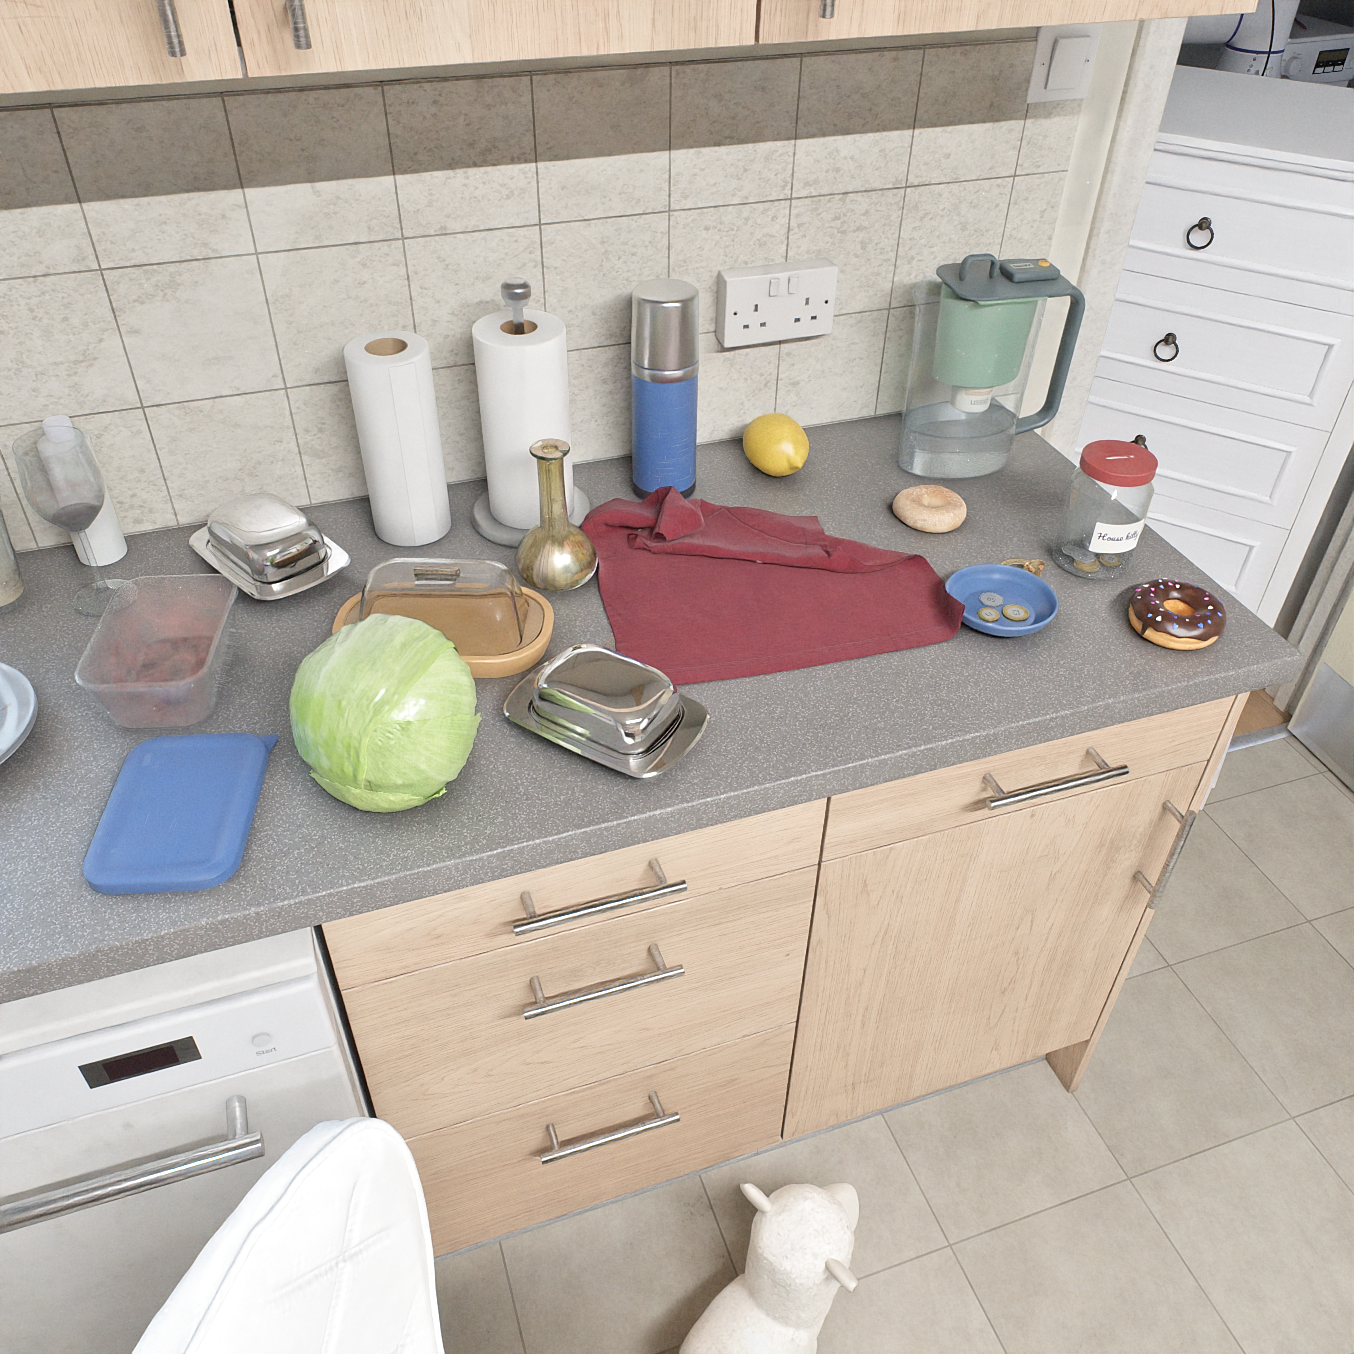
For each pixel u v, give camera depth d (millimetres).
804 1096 1547
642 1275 1614
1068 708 1153
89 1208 1090
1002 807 1207
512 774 1071
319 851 997
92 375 1241
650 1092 1409
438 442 1307
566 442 1220
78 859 986
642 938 1213
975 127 1402
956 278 1367
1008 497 1458
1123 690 1175
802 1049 1468
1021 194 1479
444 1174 1369
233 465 1354
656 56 1238
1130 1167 1743
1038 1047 1694
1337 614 2362
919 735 1120
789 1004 1391
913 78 1339
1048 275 1360
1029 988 1571
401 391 1231
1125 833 1405
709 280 1409
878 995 1448
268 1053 1031
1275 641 1241
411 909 1068
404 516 1326
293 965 982
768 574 1318
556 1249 1639
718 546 1334
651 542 1351
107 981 964
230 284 1231
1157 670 1200
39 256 1156
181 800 1026
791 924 1288
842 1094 1580
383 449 1272
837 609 1269
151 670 1177
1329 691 2354
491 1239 1638
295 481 1392
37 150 1101
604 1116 1408
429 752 969
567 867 1104
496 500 1356
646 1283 1606
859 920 1329
